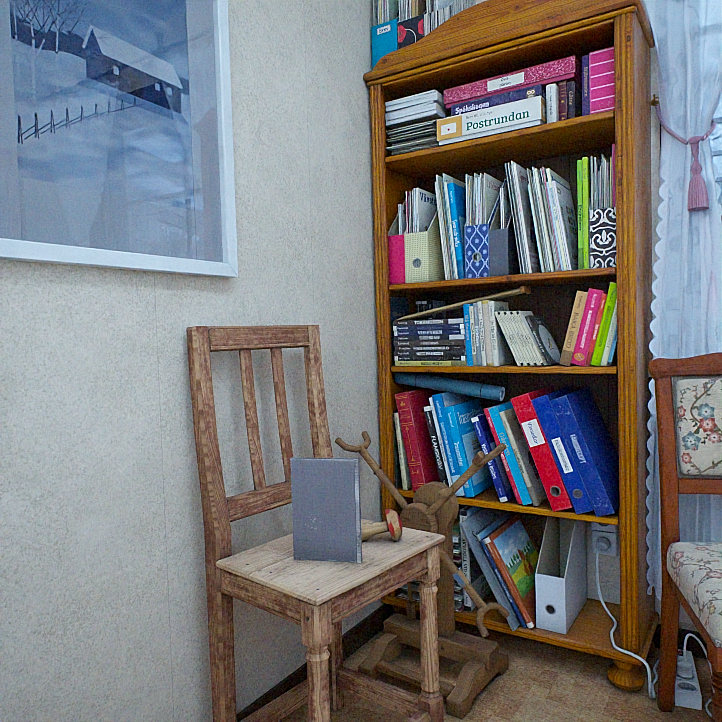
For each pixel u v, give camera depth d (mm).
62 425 1080
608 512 1580
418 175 2053
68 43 1077
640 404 1584
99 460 1140
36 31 1030
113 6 1152
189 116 1306
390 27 1875
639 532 1570
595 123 1581
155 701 1246
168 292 1274
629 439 1550
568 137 1691
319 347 1553
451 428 1831
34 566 1038
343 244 1810
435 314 2037
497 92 1757
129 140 1182
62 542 1080
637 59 1548
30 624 1032
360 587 1174
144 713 1223
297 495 1243
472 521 1822
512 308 1979
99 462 1140
